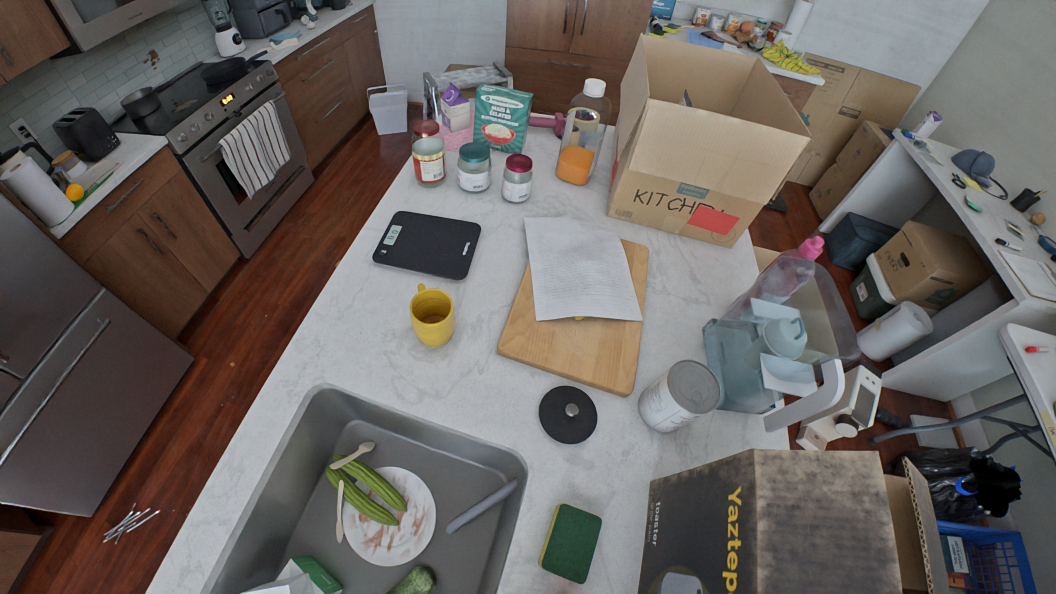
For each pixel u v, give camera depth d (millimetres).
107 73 1492
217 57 1987
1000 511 617
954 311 1019
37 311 914
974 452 747
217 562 459
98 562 1095
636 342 613
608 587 405
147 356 1352
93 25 1111
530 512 482
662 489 438
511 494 649
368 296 755
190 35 1857
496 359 644
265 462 554
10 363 847
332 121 2513
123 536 1168
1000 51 958
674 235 790
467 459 750
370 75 2815
